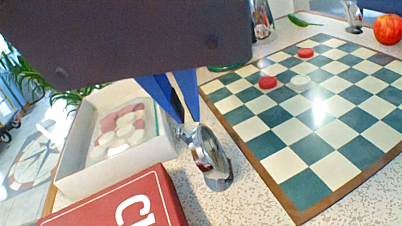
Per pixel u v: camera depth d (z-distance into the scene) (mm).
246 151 285
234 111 361
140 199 233
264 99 362
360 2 2186
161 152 312
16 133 2902
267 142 286
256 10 515
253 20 529
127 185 256
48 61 91
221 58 93
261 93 378
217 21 77
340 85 328
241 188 250
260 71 440
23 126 3025
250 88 401
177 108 172
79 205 251
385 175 198
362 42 423
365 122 255
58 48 85
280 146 273
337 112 286
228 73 475
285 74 403
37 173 1817
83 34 80
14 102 3410
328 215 191
